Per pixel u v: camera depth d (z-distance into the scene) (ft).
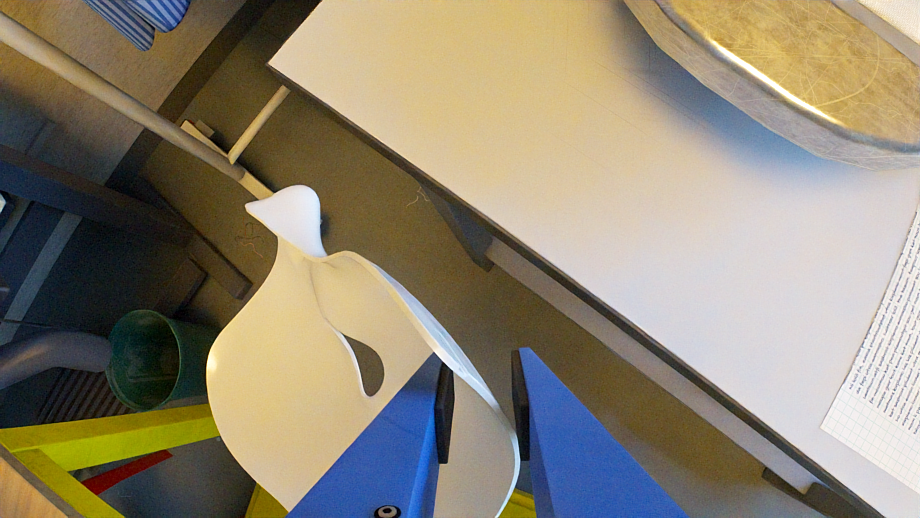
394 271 3.798
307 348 0.733
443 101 0.913
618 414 3.413
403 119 0.918
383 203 3.897
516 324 3.615
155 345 3.541
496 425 0.441
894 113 0.484
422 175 0.899
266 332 0.759
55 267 4.000
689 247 0.812
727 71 0.540
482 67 0.914
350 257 0.436
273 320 0.749
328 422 0.713
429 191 1.887
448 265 3.750
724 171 0.824
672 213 0.825
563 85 0.888
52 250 3.884
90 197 2.844
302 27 0.986
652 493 0.213
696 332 0.788
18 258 2.792
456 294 3.707
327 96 0.948
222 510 3.668
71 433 1.452
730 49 0.523
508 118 0.891
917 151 0.479
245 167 4.123
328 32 0.974
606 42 0.891
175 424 1.967
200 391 3.437
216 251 3.958
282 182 4.049
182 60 3.966
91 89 2.164
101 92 2.221
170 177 4.224
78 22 2.953
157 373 3.524
